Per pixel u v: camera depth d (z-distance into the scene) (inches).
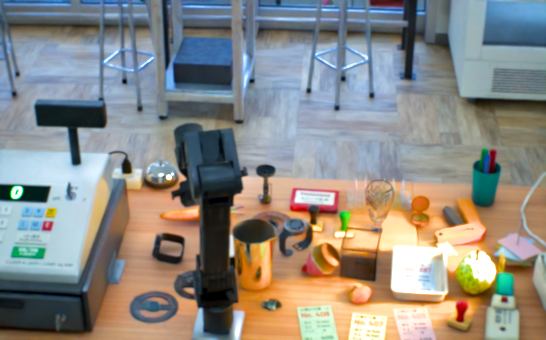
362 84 190.82
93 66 197.72
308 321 79.29
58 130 176.27
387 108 182.80
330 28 211.22
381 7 222.07
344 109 182.47
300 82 191.50
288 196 94.49
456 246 87.73
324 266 82.47
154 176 95.03
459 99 185.81
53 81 192.35
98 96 186.99
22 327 78.49
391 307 80.79
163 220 91.19
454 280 83.69
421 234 89.28
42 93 188.18
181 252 85.50
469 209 90.97
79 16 191.03
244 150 170.33
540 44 181.40
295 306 80.96
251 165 166.28
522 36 182.16
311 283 83.47
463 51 177.46
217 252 73.26
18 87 190.36
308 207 88.86
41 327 77.52
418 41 207.31
